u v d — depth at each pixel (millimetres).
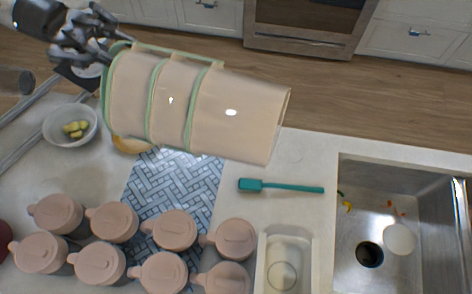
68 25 502
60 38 489
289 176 899
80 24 509
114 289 749
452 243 895
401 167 968
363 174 1051
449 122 2085
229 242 668
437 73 2290
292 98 2153
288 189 851
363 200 1118
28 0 470
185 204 851
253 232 679
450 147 1993
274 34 2137
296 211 850
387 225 1077
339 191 1120
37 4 472
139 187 872
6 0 464
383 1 1836
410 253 1033
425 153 945
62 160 908
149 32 2423
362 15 1890
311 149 943
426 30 1954
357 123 2065
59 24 498
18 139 937
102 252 651
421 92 2201
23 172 887
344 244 1044
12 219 822
